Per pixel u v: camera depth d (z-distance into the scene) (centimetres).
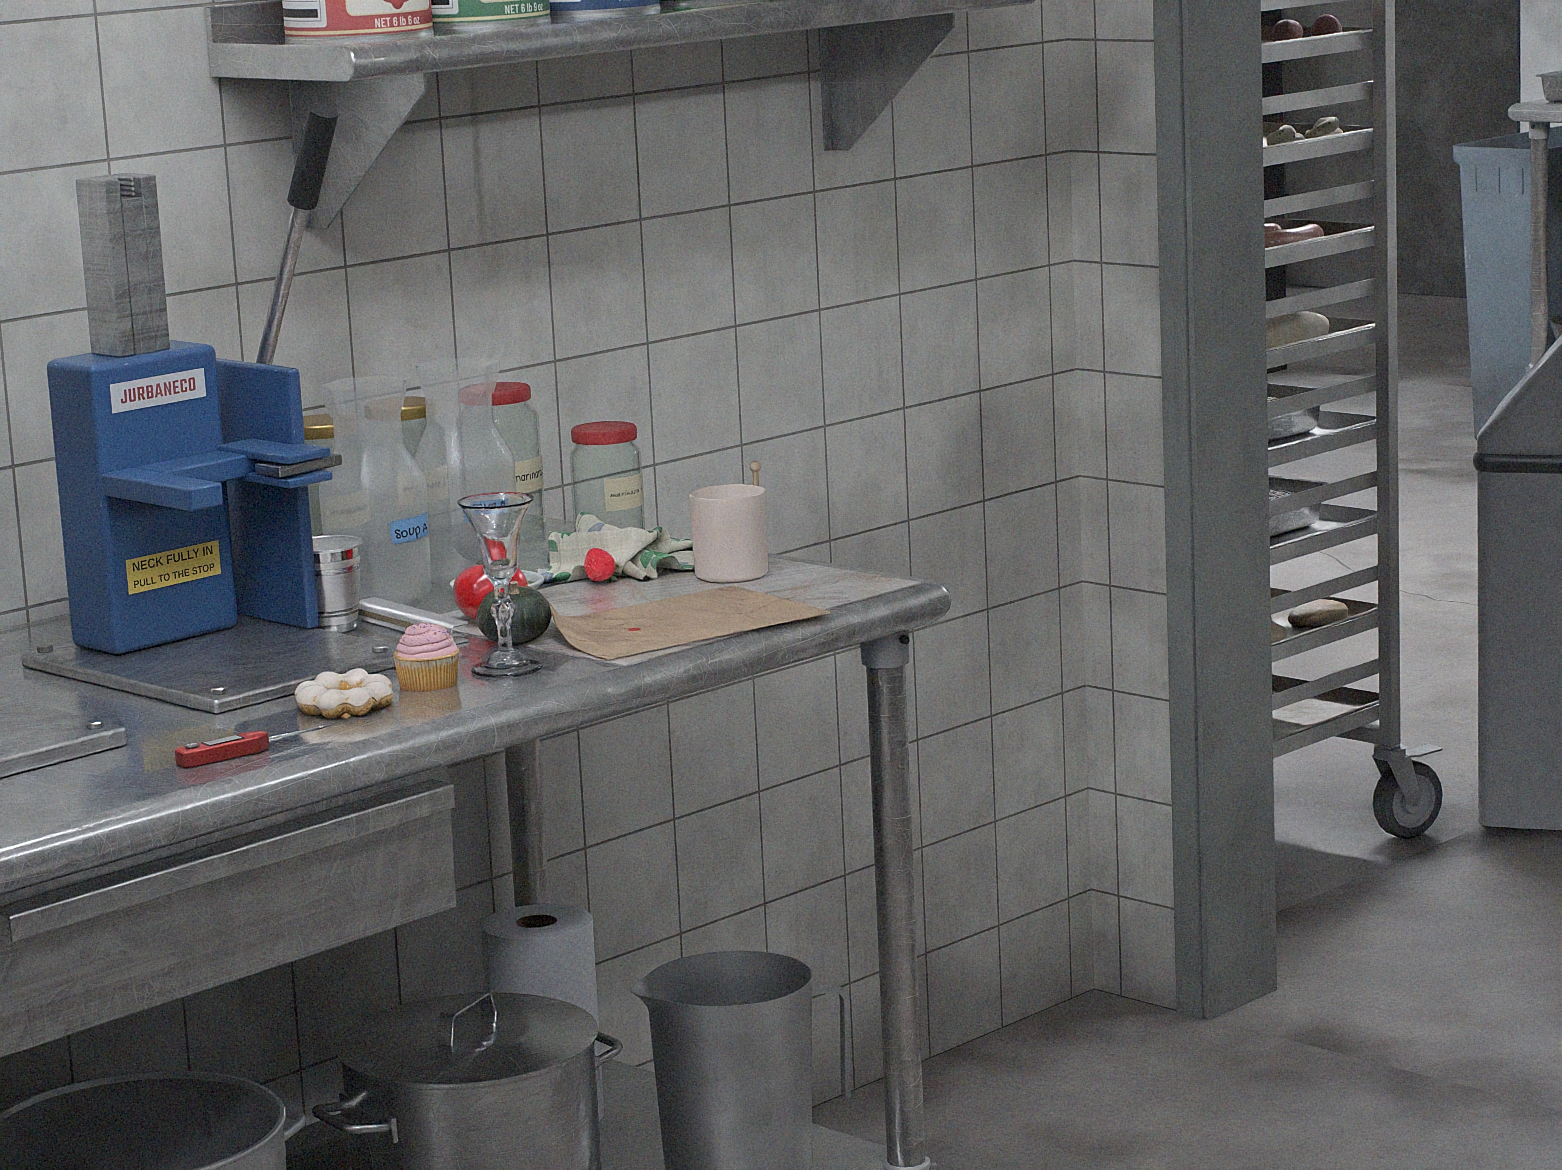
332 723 314.1
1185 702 475.6
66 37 357.5
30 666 339.8
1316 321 541.0
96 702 325.8
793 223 436.4
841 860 457.2
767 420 437.3
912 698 463.3
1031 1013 489.4
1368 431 545.5
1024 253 468.6
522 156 403.3
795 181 435.7
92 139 361.2
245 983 389.0
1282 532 549.1
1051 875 488.8
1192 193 459.2
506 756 405.7
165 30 366.0
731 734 439.6
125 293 334.3
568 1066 344.4
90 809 290.2
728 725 439.0
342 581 347.0
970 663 470.9
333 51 354.9
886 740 361.3
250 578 349.7
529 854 407.3
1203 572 470.9
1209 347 465.8
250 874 303.2
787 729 446.8
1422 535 784.0
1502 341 874.6
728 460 433.3
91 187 332.8
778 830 447.9
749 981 378.9
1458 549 768.3
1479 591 554.2
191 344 341.2
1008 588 474.6
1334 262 1164.2
